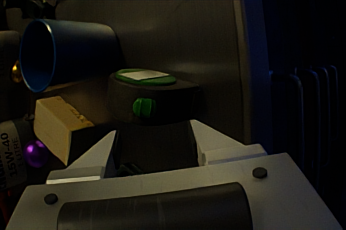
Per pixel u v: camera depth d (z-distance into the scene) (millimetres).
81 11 364
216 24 271
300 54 515
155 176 131
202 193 98
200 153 164
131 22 323
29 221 107
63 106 392
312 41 638
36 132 399
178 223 90
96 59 309
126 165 348
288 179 116
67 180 140
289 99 439
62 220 91
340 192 1037
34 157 423
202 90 291
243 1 240
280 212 99
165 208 93
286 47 431
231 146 160
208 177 126
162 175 131
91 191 124
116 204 97
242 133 277
